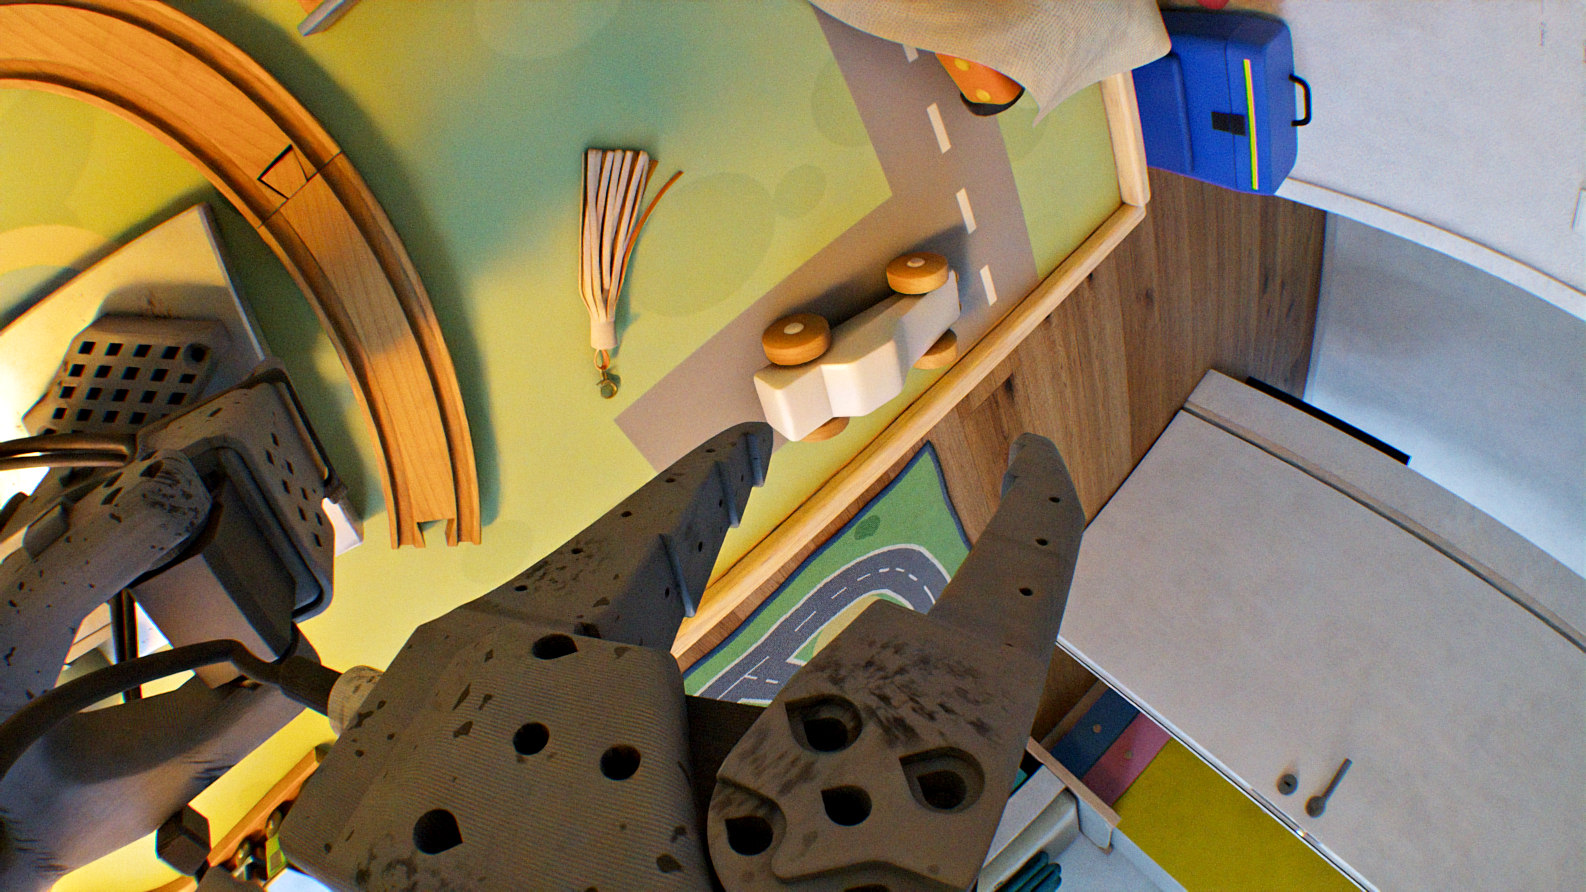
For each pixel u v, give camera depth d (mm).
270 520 121
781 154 275
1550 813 582
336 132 181
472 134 208
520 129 216
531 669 54
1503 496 1909
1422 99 662
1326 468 1487
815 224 300
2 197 112
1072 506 85
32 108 108
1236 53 785
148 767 86
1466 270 1636
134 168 143
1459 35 511
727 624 1170
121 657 115
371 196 189
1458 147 648
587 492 300
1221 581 1489
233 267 177
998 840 2049
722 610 361
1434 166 721
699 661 1169
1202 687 1358
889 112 292
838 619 1331
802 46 255
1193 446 1767
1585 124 360
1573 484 1439
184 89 136
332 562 142
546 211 236
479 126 208
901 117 297
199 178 160
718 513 108
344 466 233
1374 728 1034
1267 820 1846
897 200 318
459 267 227
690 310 287
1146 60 259
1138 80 974
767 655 1262
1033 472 93
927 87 296
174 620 92
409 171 202
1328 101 856
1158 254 1432
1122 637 1554
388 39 176
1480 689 888
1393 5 594
